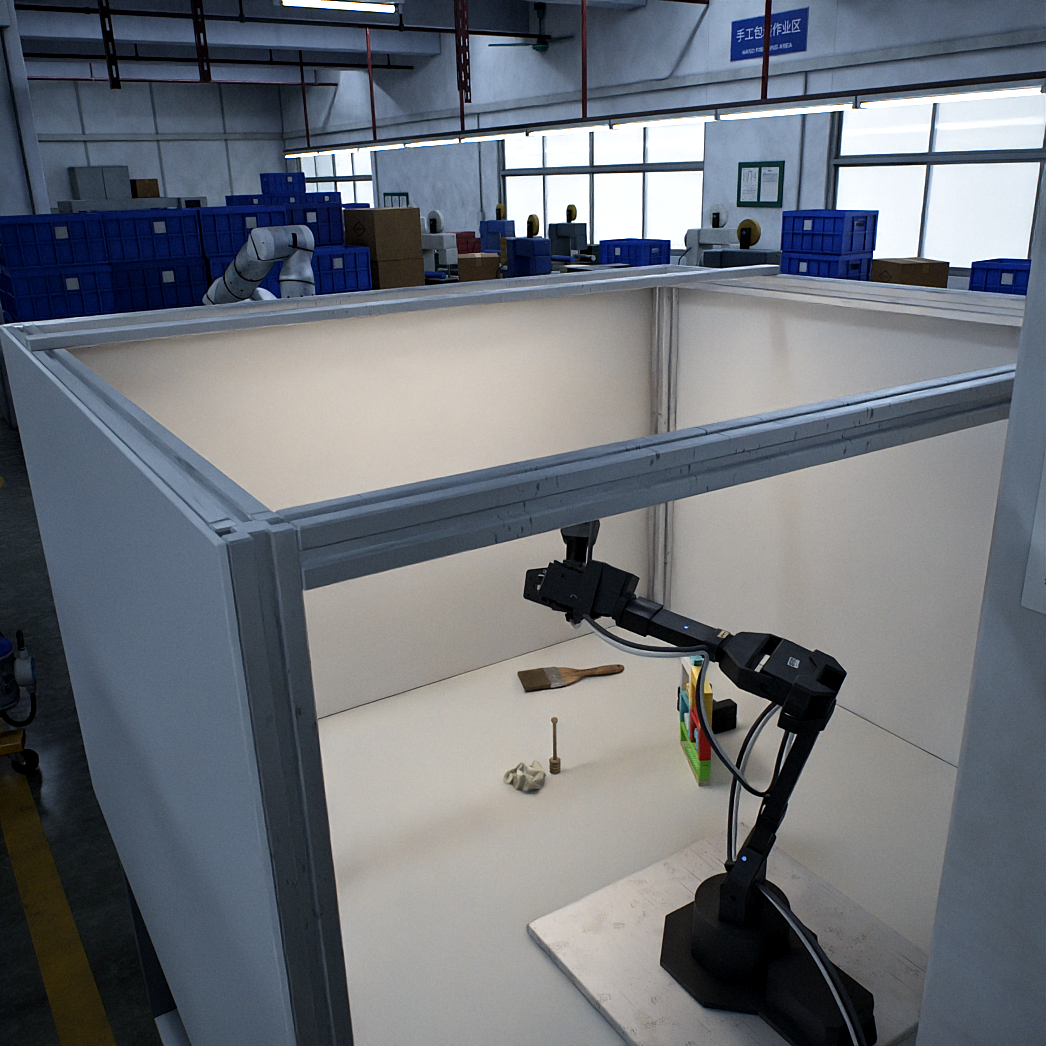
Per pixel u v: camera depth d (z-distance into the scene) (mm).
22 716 3408
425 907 1428
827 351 1777
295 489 1779
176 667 725
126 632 922
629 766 1754
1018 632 845
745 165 9151
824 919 1358
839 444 791
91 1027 2130
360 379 1788
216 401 1659
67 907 2491
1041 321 771
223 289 3117
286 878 619
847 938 1323
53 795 2957
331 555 584
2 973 2285
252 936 688
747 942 1222
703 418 2097
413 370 1841
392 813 1643
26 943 2375
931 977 1008
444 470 1937
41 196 7195
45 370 1070
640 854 1526
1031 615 831
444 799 1676
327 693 1935
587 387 2069
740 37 8889
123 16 10922
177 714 766
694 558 2218
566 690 2020
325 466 1799
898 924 1368
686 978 1254
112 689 1128
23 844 2737
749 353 1943
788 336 1848
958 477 1602
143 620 816
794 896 1403
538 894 1447
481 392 1933
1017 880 898
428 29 10285
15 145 7017
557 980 1291
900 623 1763
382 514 584
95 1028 2127
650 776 1723
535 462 671
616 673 2082
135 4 9133
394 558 597
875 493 1751
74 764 3115
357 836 1587
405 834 1589
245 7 9670
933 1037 1022
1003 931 922
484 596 2076
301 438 1759
